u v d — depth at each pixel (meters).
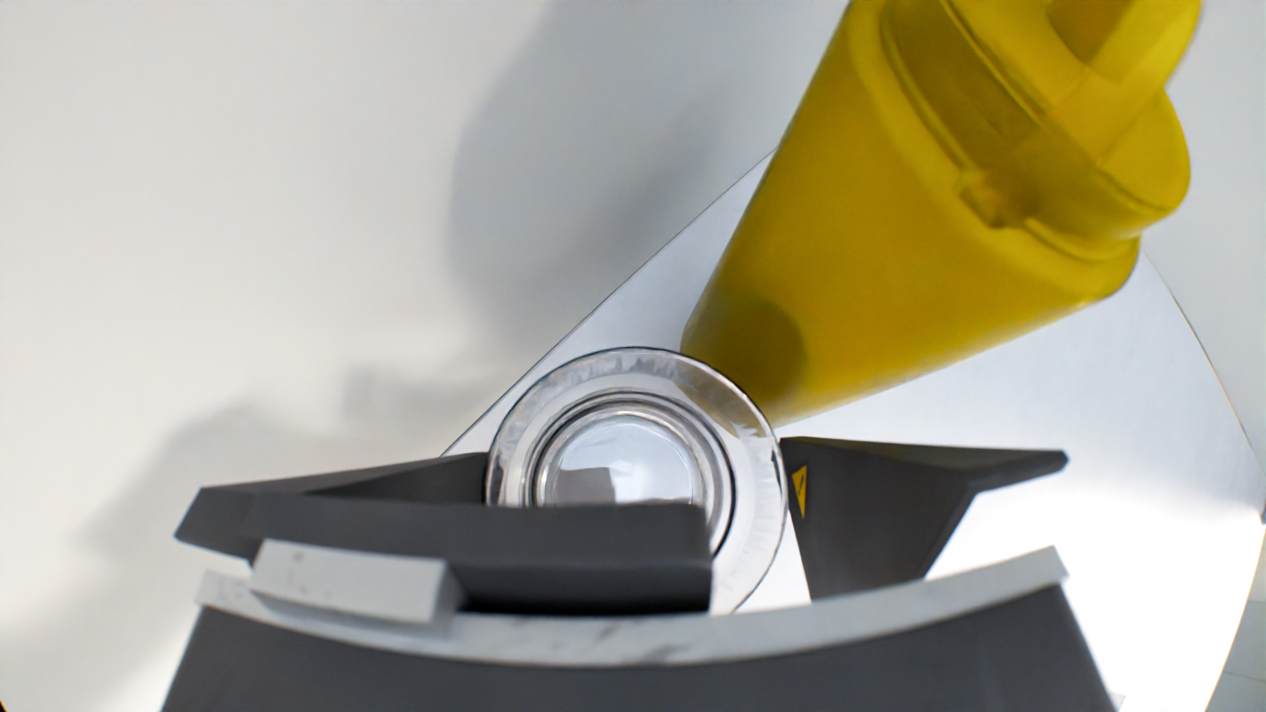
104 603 0.068
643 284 0.253
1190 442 0.257
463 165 0.092
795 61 0.186
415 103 0.070
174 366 0.060
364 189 0.075
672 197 0.208
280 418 0.098
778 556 0.224
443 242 0.106
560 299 0.198
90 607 0.063
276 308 0.076
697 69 0.133
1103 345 0.269
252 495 0.054
